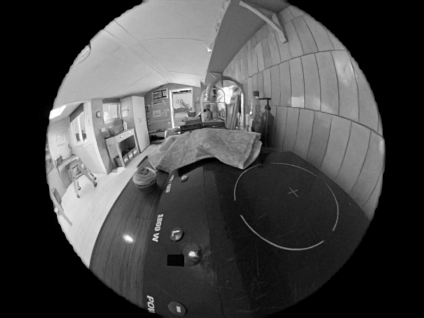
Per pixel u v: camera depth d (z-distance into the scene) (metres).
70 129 0.934
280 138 0.414
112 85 1.226
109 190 1.284
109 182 1.490
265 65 0.375
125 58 0.779
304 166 0.194
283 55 0.239
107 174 1.706
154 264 0.061
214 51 0.610
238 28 0.290
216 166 0.217
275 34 0.198
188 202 0.142
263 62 0.380
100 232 0.086
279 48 0.235
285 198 0.124
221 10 0.231
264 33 0.249
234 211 0.117
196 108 3.798
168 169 0.316
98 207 0.862
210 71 1.131
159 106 3.510
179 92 4.371
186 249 0.078
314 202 0.102
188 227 0.104
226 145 0.254
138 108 2.643
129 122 2.470
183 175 0.214
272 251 0.063
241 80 0.693
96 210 0.794
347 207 0.060
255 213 0.111
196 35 0.621
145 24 0.264
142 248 0.100
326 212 0.078
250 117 0.491
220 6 0.184
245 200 0.132
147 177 0.220
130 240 0.105
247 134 0.267
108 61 0.540
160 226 0.112
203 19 0.358
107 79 0.917
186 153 0.297
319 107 0.190
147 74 1.800
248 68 0.542
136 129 2.635
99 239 0.070
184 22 0.385
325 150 0.197
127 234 0.114
